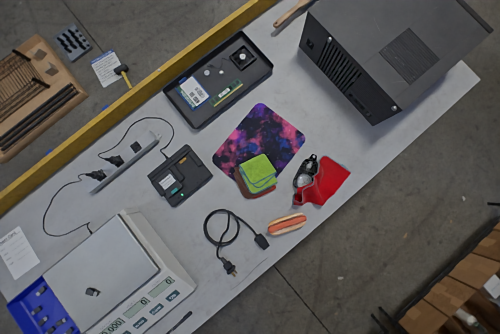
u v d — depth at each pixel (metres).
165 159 0.729
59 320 0.660
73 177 0.723
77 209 0.711
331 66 0.761
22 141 1.594
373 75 0.581
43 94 1.695
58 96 1.693
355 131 0.737
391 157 0.727
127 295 0.578
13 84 1.706
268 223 0.704
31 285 0.651
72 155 0.720
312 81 0.758
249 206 0.710
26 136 1.632
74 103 1.655
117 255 0.590
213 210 0.709
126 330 0.613
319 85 0.757
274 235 0.700
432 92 0.753
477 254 1.333
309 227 0.702
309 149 0.731
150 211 0.709
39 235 0.701
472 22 0.599
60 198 0.715
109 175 0.691
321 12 0.603
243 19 0.753
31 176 0.666
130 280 0.582
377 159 0.726
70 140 0.671
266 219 0.705
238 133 0.733
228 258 0.692
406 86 0.577
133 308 0.604
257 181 0.685
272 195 0.714
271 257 0.692
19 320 0.641
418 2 0.607
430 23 0.599
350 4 0.606
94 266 0.586
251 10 0.742
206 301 0.677
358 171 0.722
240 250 0.695
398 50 0.589
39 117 1.673
